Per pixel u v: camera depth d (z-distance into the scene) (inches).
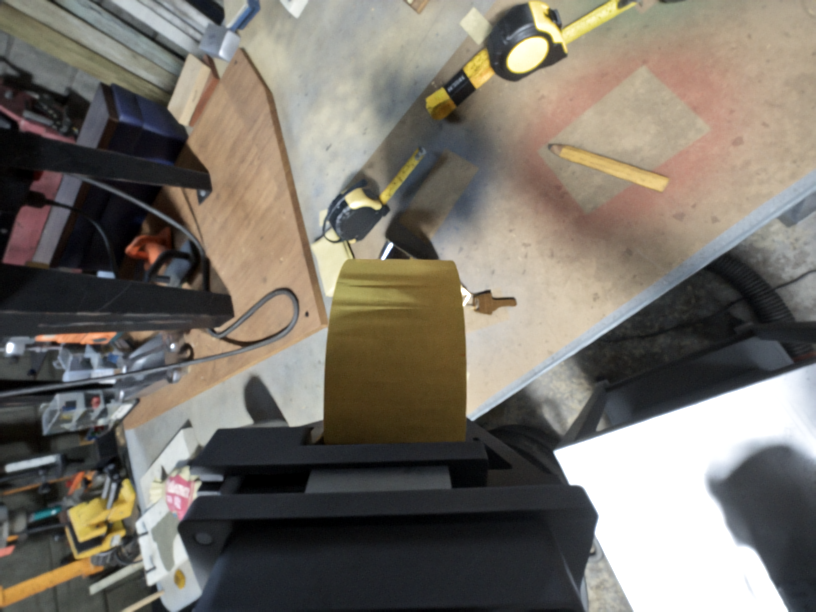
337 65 22.68
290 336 22.14
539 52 14.21
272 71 26.65
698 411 15.78
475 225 16.59
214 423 27.52
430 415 4.79
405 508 3.41
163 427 32.13
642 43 13.31
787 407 14.20
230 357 25.61
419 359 4.85
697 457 15.67
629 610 41.02
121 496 38.44
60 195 34.44
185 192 31.35
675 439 16.15
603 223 13.65
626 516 16.96
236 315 25.57
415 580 2.94
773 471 14.28
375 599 2.81
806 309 34.88
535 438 42.44
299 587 2.90
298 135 24.33
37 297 17.99
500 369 15.46
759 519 14.40
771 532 14.17
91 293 19.79
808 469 13.73
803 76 10.79
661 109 12.84
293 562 3.09
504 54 14.08
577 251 14.09
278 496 3.57
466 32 17.62
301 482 4.20
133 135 30.02
